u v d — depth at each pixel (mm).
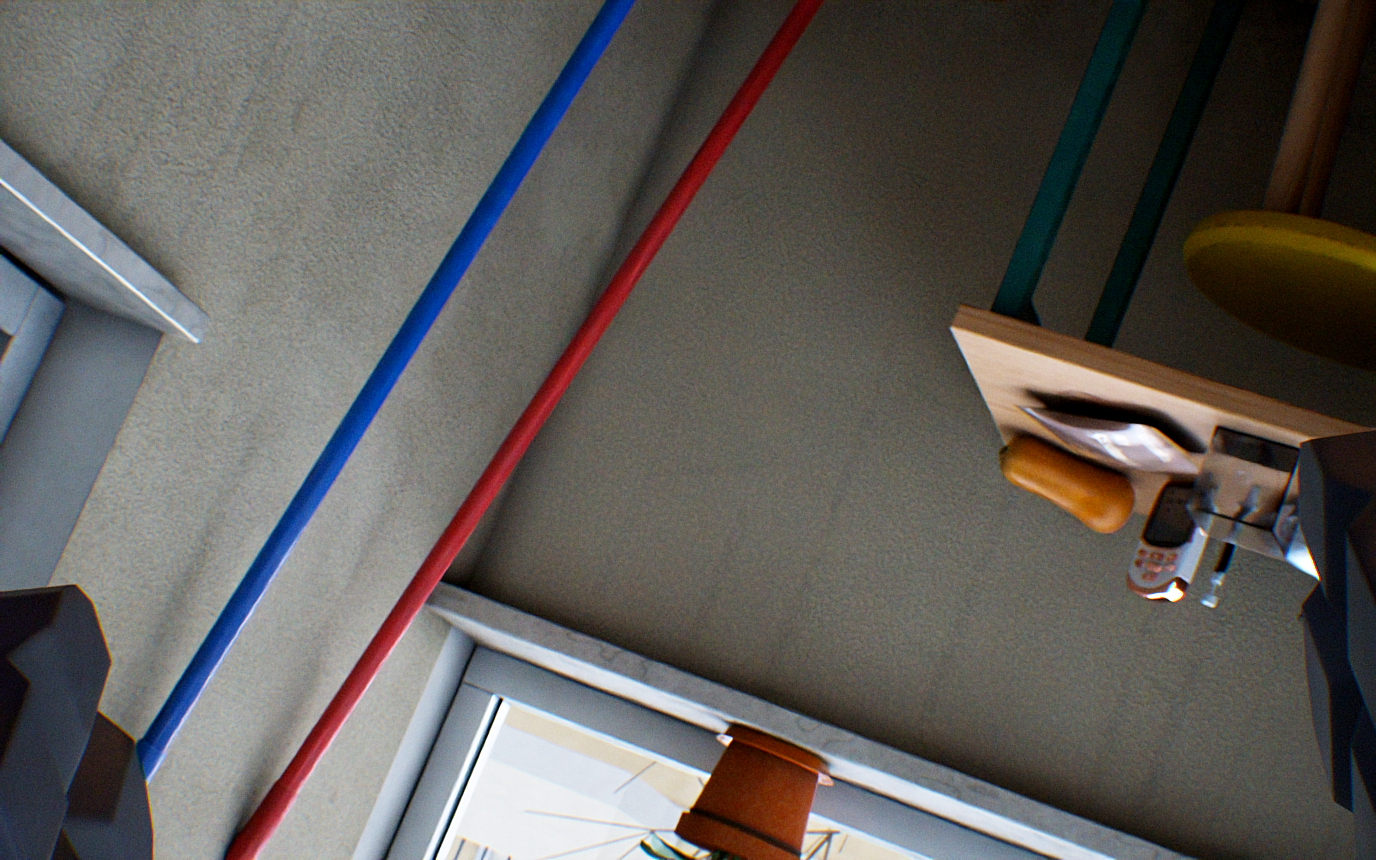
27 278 2285
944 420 2976
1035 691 2860
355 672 2736
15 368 2308
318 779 2853
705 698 2840
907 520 2951
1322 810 2752
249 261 2410
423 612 2964
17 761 116
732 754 2852
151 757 2435
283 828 2813
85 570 2319
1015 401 2562
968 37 3109
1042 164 3040
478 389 2919
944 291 3022
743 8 3191
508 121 2791
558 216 2971
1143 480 2648
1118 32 2489
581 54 2544
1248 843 2760
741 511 3001
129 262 2172
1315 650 128
